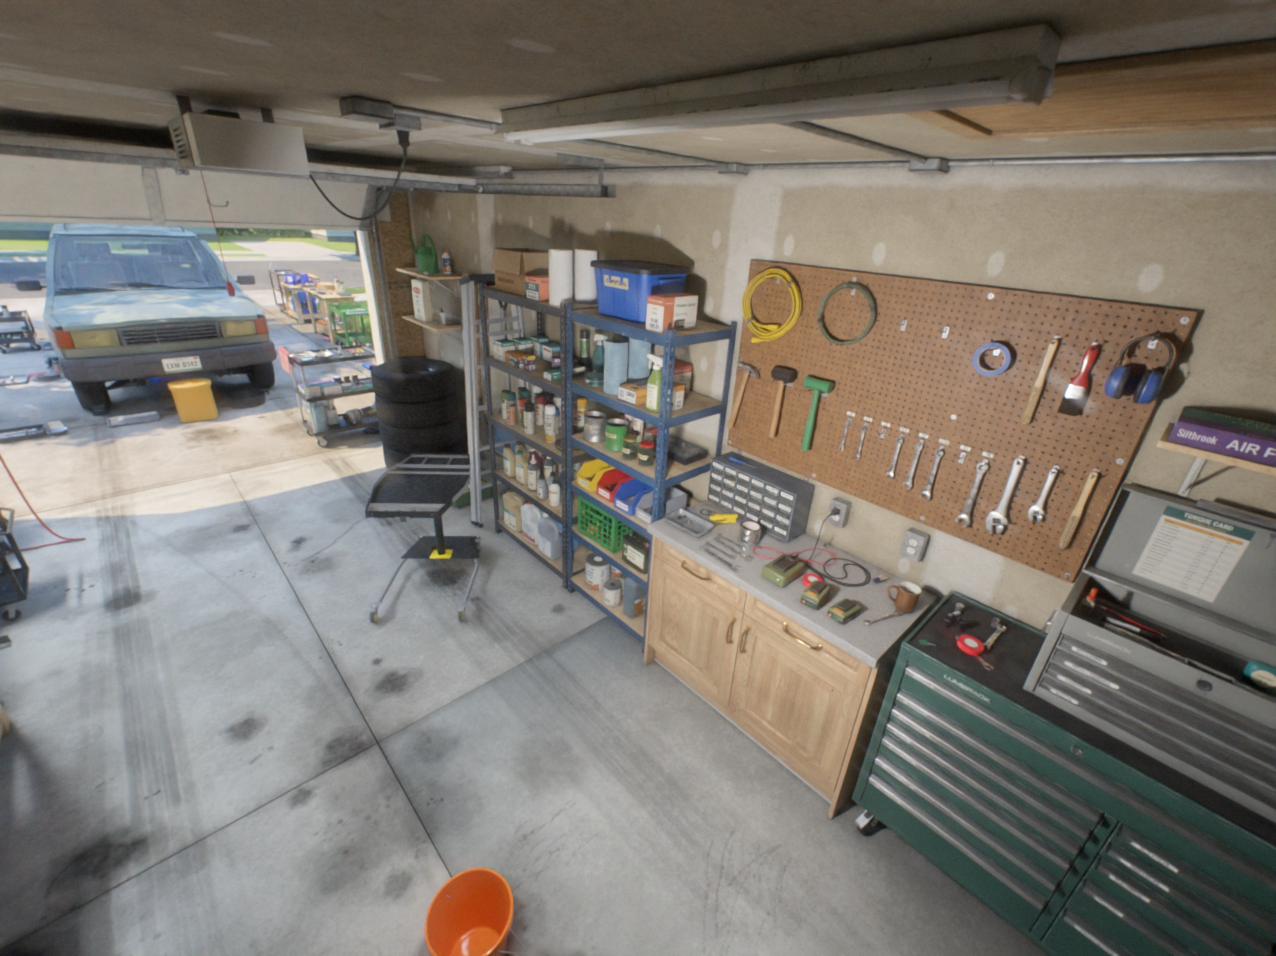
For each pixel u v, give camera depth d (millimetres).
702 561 2421
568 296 2956
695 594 2575
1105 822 1563
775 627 2256
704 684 2695
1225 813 1389
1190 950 1487
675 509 2906
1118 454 1700
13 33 975
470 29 795
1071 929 1710
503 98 1282
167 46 999
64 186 3369
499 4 690
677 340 2395
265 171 1557
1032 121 1143
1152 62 715
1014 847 1779
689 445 3023
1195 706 1409
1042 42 643
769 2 631
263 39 914
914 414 2122
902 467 2209
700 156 2204
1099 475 1748
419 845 2114
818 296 2288
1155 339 1573
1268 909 1344
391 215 4889
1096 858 1605
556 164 3012
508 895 1750
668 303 2389
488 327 4270
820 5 630
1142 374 1613
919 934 1940
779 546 2532
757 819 2281
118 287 7057
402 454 4847
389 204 4848
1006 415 1895
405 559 3657
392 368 4847
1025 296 1772
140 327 5469
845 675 2057
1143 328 1587
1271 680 1413
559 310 2894
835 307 2246
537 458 3805
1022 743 1677
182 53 1044
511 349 3559
